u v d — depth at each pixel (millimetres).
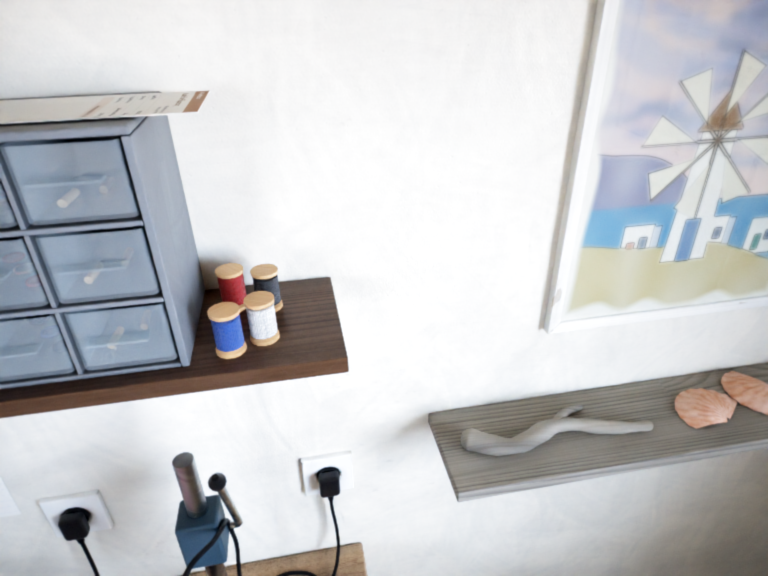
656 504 1118
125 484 814
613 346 863
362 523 968
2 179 420
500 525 1051
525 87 624
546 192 699
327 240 674
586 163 670
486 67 604
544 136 659
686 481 1097
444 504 985
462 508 1001
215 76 557
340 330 589
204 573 941
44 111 462
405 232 689
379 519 971
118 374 527
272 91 574
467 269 736
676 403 858
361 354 775
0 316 474
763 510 1214
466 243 715
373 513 959
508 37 592
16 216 436
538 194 698
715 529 1216
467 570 1108
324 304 637
